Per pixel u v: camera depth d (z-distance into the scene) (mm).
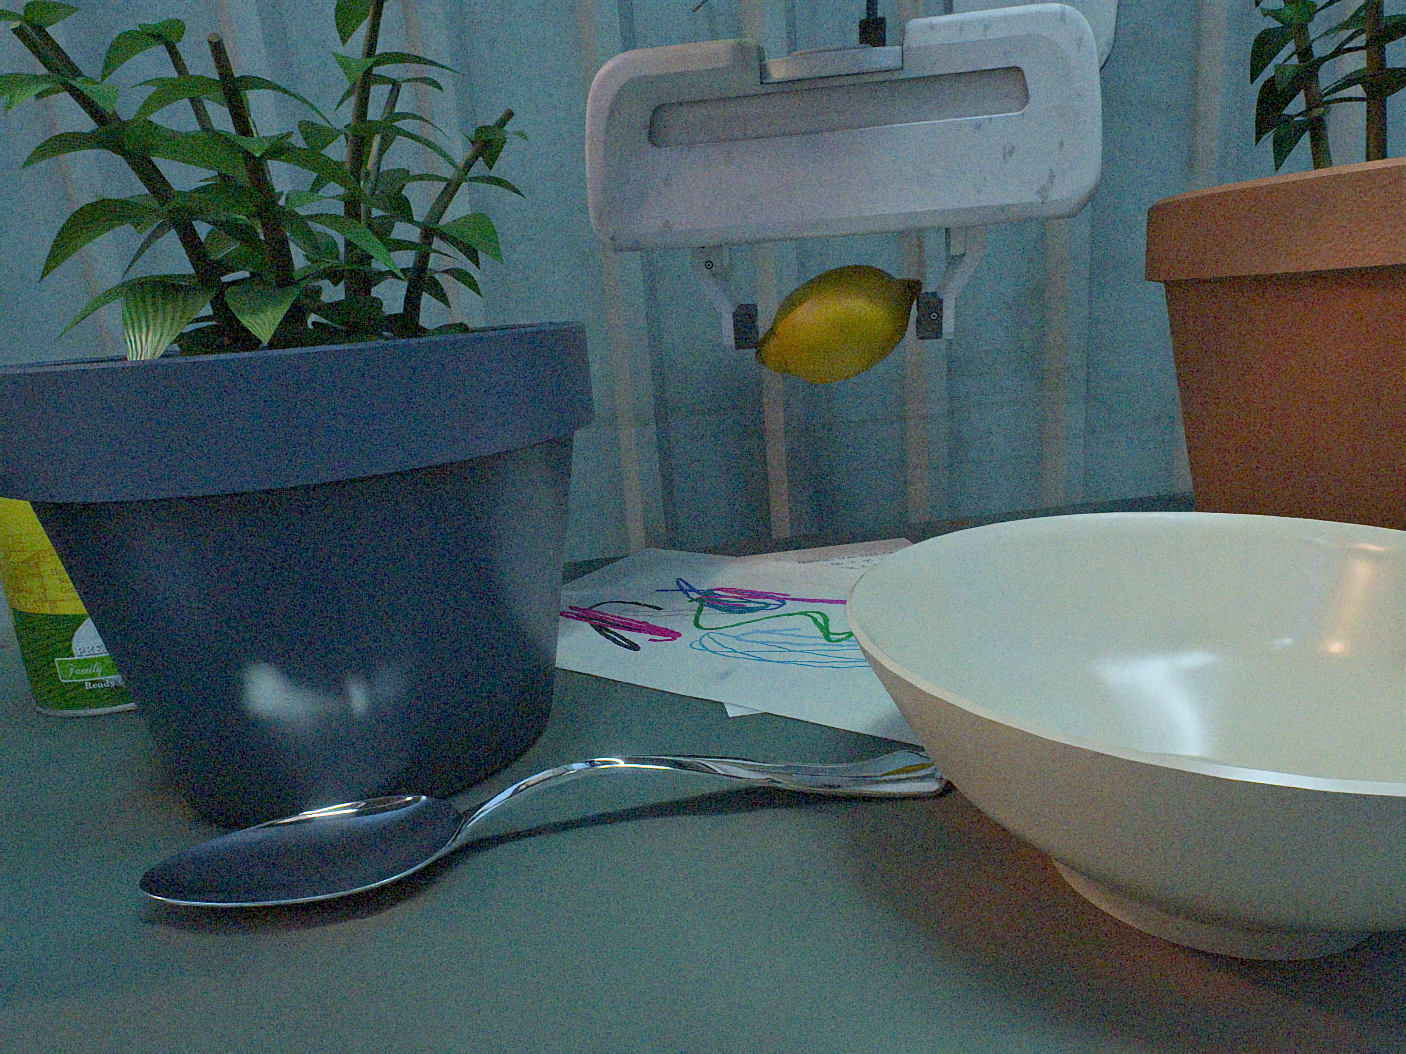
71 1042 179
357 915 208
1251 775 125
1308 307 303
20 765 299
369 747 235
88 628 325
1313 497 323
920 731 177
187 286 230
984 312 561
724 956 186
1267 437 330
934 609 239
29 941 210
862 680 306
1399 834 124
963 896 198
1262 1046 156
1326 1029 159
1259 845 133
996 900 196
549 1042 168
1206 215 322
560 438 258
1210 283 333
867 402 563
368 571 218
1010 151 346
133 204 213
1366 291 290
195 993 189
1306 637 231
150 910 217
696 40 503
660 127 362
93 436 194
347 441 200
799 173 359
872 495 577
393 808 239
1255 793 126
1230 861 138
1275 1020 161
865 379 560
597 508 554
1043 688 242
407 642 229
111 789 277
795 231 369
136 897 223
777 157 358
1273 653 235
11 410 200
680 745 274
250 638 217
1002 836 217
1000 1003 169
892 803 234
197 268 227
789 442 549
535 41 492
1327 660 227
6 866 242
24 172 473
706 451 556
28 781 287
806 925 193
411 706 236
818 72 332
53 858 243
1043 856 209
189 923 211
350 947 198
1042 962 178
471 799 253
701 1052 163
